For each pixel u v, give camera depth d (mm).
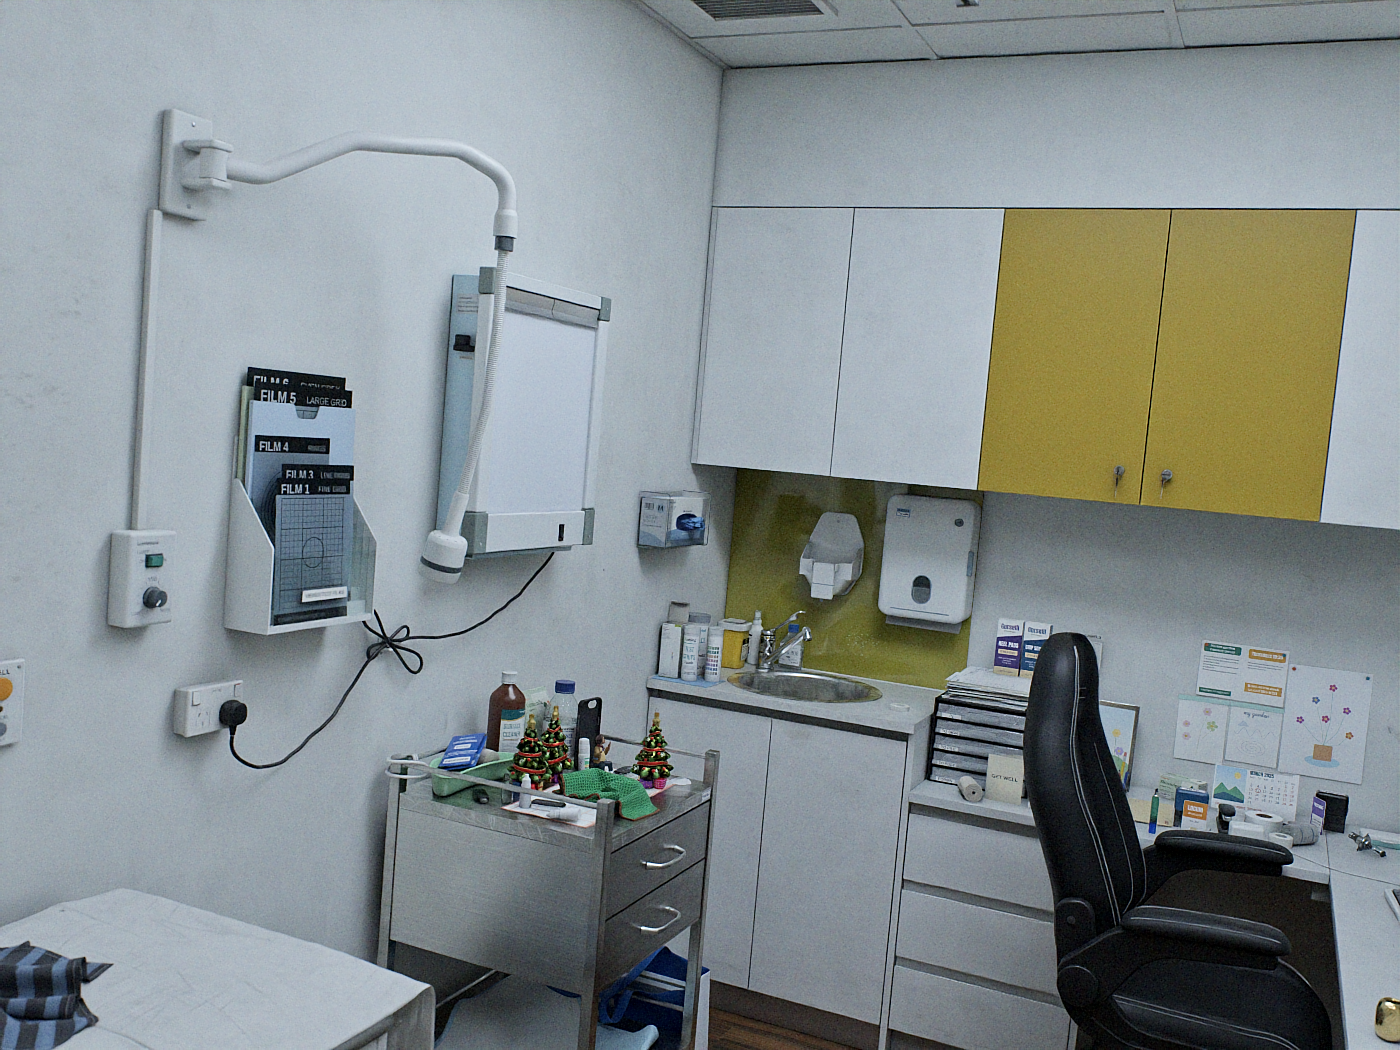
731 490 3986
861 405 3471
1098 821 2858
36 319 1745
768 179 3566
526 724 2798
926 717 3376
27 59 1693
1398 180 2933
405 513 2522
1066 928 2488
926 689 3770
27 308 1731
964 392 3355
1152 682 3522
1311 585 3351
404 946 2673
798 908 3437
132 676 1957
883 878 3336
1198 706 3473
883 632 3827
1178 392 3138
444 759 2605
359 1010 1584
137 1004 1483
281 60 2100
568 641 3161
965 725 3445
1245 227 3065
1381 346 2954
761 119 3569
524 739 2573
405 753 2605
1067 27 3051
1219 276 3092
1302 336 3021
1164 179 3140
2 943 1612
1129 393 3185
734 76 3598
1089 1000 2424
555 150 2873
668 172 3378
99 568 1882
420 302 2494
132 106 1848
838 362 3494
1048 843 2535
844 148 3472
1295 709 3375
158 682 2005
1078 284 3227
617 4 3050
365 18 2269
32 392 1752
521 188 2767
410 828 2494
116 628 1921
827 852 3398
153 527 1964
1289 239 3026
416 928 2495
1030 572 3649
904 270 3411
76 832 1894
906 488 3784
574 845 2342
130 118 1848
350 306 2314
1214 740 3459
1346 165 2975
